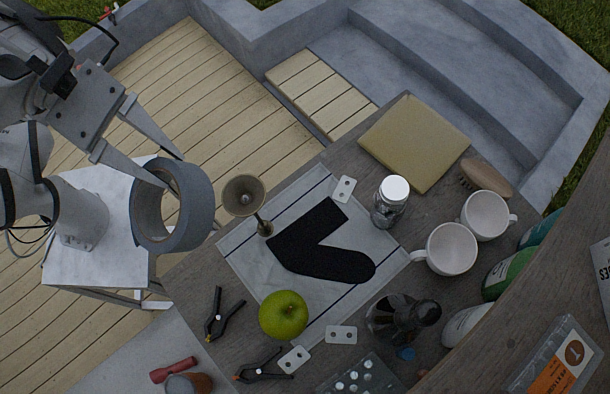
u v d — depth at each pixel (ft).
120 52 6.874
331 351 1.976
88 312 4.698
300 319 1.815
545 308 0.874
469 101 5.526
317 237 2.264
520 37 5.557
